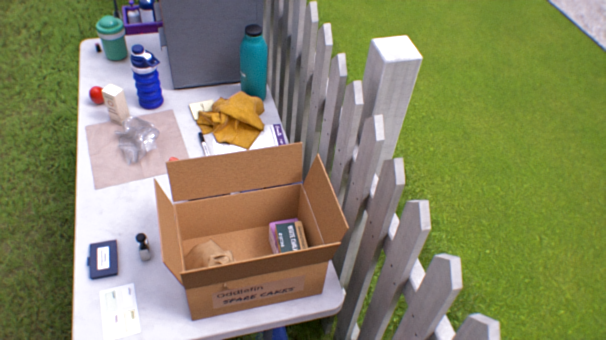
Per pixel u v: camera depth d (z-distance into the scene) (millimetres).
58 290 1895
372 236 1139
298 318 1120
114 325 1071
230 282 1002
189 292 990
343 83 1204
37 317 1808
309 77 1475
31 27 3028
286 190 1175
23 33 2989
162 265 1177
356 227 1269
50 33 2987
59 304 1858
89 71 1647
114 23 1597
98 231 1230
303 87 1527
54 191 2196
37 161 2316
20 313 1827
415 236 919
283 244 1111
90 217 1257
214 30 1473
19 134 2417
